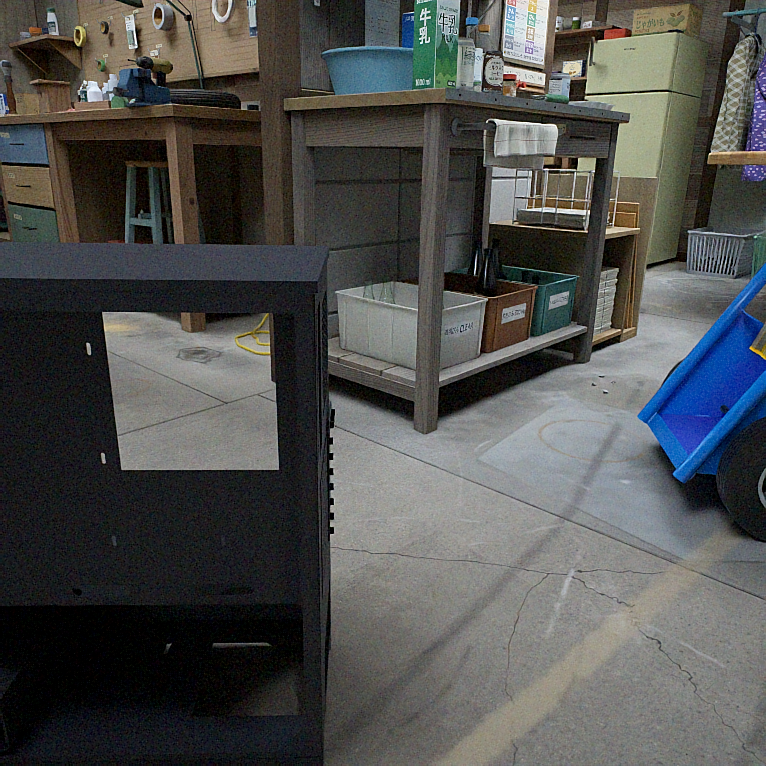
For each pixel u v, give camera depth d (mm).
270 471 649
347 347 1923
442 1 1397
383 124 1567
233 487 653
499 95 1540
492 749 790
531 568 1142
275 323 601
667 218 4357
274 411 1820
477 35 2285
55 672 830
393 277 2249
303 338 579
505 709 848
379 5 1923
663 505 1359
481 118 1560
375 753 783
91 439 631
